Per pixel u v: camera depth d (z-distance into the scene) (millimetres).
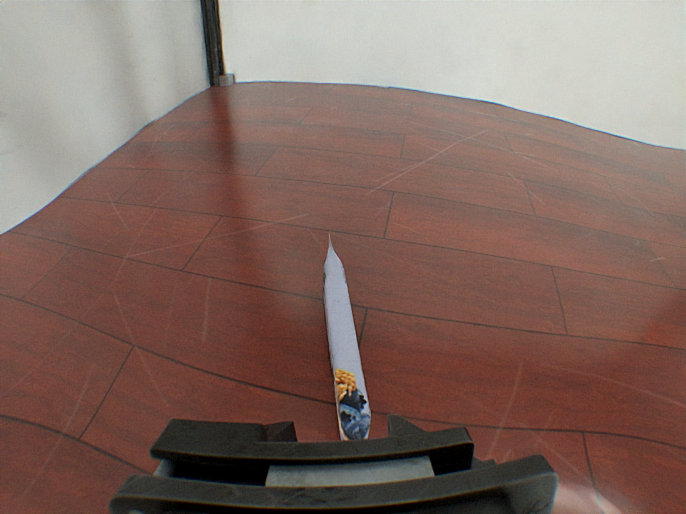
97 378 225
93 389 217
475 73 688
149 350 250
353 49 709
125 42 493
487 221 382
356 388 181
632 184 488
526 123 642
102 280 303
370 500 63
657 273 323
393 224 373
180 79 678
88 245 342
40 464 177
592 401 218
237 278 312
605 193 453
